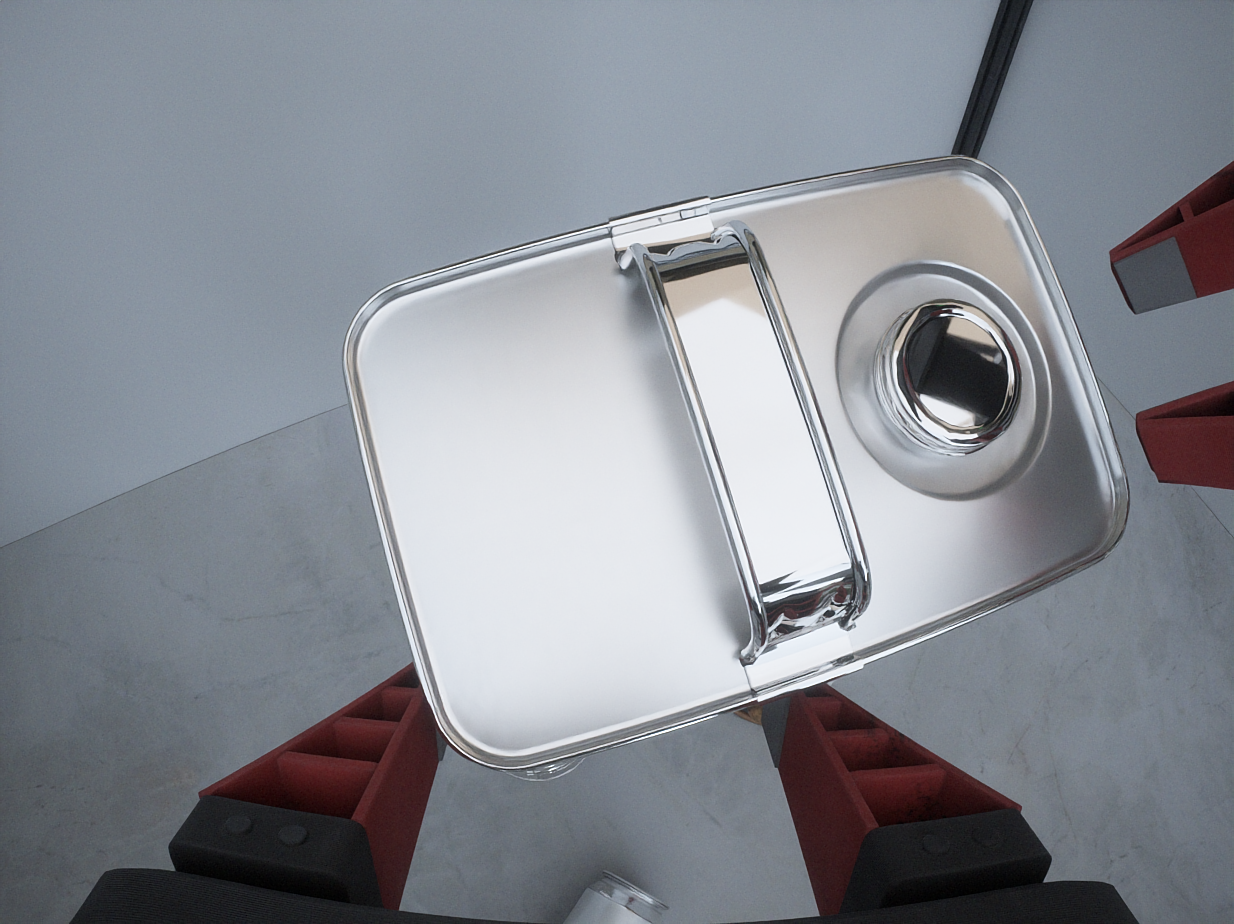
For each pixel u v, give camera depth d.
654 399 0.148
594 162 0.699
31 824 0.506
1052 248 0.855
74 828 0.508
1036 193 0.841
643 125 0.687
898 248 0.155
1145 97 0.632
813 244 0.155
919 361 0.147
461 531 0.144
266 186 0.553
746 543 0.120
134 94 0.429
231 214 0.555
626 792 0.568
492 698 0.139
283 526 0.707
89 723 0.568
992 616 0.660
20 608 0.631
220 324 0.634
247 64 0.460
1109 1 0.622
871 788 0.111
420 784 0.130
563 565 0.143
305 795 0.110
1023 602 0.669
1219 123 0.576
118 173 0.468
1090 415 0.150
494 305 0.151
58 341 0.544
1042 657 0.633
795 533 0.123
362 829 0.094
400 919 0.074
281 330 0.678
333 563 0.685
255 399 0.728
